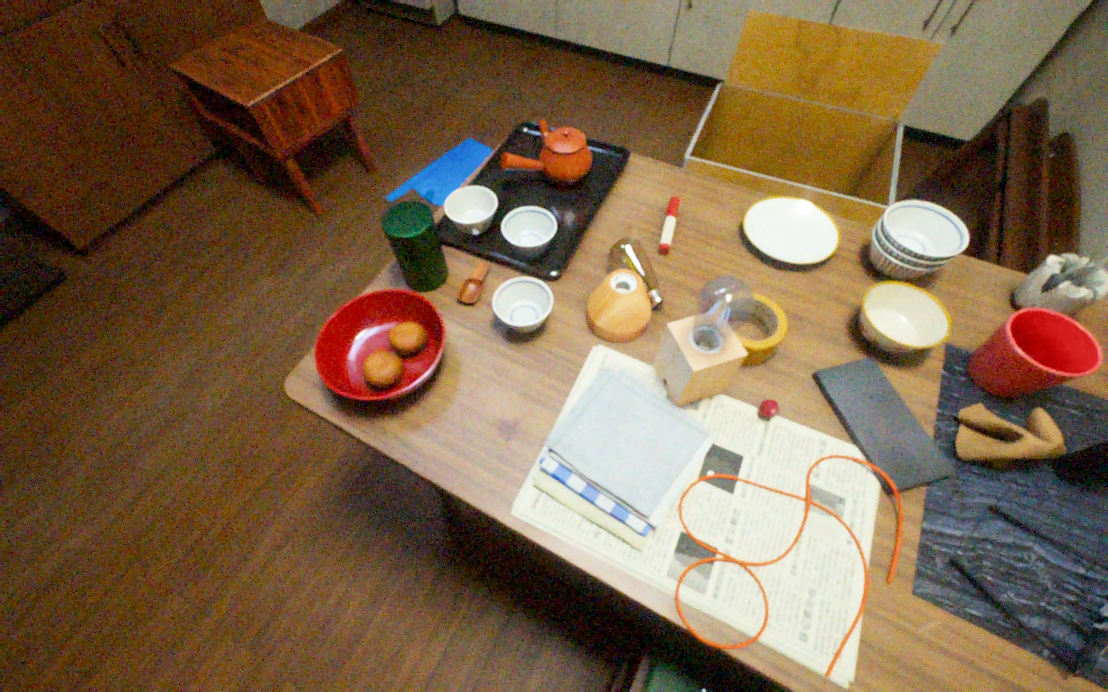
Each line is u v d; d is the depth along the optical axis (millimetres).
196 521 1322
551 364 726
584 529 598
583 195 909
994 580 558
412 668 1131
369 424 682
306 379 724
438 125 2236
